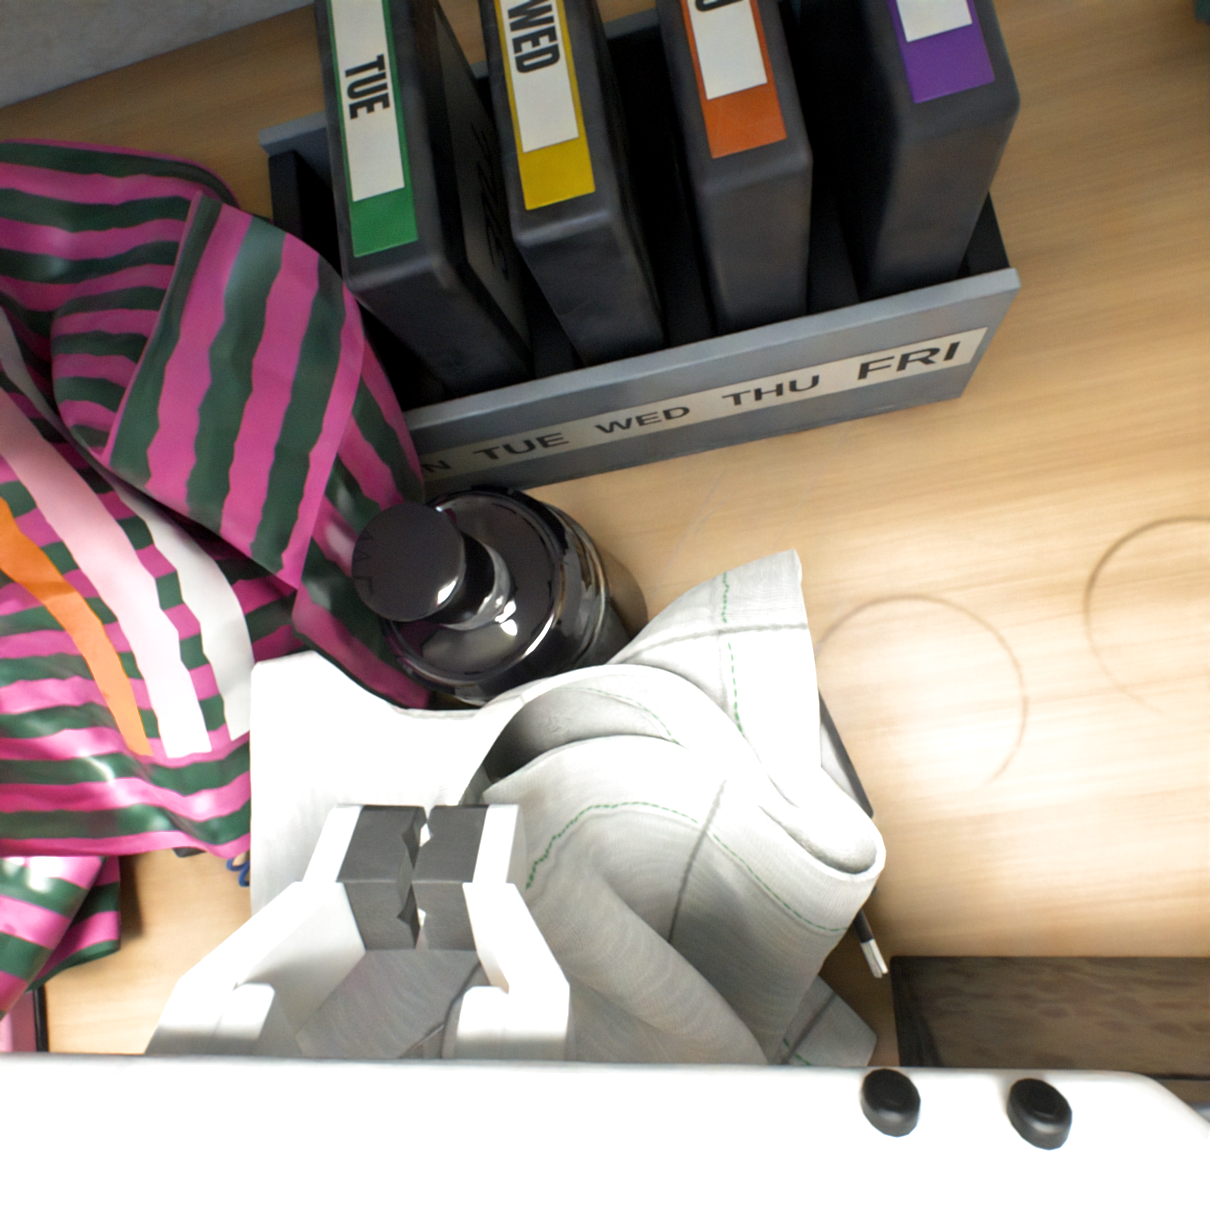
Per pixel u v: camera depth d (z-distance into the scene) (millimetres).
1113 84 267
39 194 271
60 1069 98
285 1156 89
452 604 161
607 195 160
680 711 194
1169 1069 157
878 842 184
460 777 146
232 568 260
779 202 162
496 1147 89
